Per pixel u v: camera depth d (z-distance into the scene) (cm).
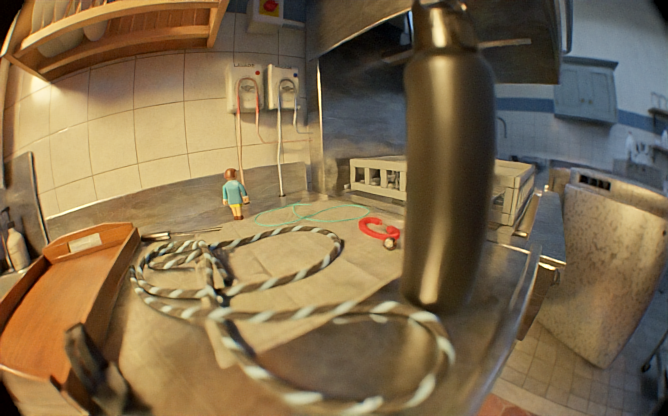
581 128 132.5
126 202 40.8
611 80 72.1
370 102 75.7
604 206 53.1
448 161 14.0
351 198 61.2
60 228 26.9
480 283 21.4
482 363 10.3
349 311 19.1
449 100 12.7
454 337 15.1
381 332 16.9
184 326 16.5
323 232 36.9
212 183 55.6
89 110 28.8
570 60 102.5
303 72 66.1
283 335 16.7
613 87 73.1
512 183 33.7
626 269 39.0
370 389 11.8
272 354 14.8
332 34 48.7
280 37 57.5
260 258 30.1
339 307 19.0
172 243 33.1
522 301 14.5
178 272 25.7
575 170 70.7
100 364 8.0
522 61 56.4
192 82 46.3
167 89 42.5
